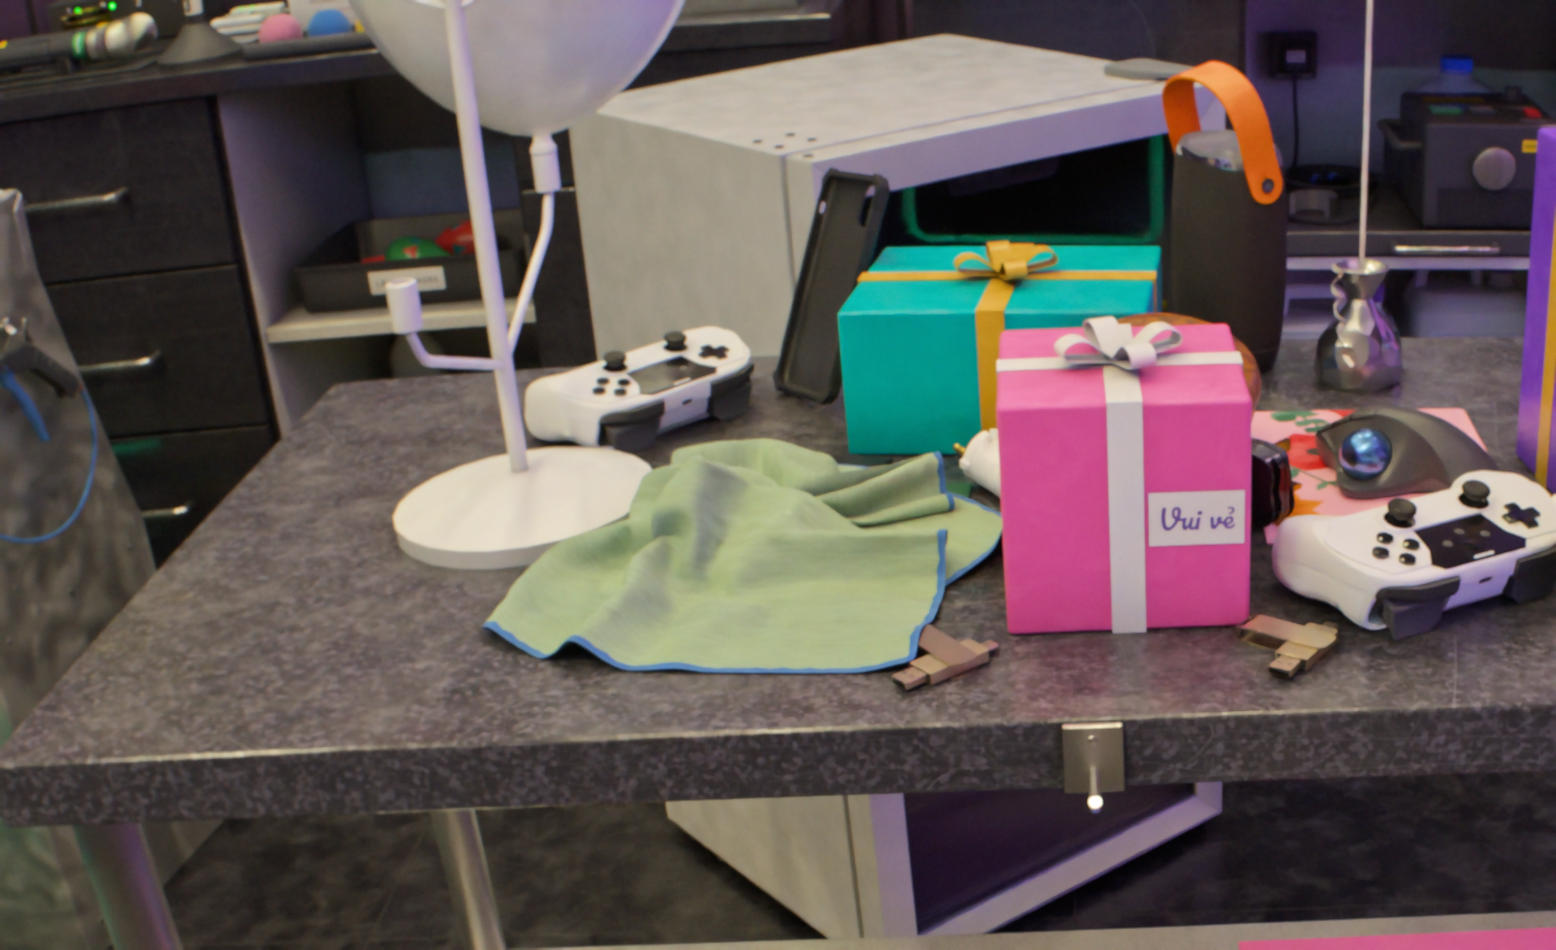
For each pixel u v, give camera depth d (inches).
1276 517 44.83
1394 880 84.72
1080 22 91.41
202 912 81.43
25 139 87.52
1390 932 67.79
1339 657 39.48
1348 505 46.11
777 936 80.69
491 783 36.82
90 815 36.36
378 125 108.87
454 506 44.47
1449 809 89.81
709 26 88.73
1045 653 39.55
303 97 99.79
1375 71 112.95
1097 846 82.92
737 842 82.65
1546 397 46.58
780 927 81.26
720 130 64.30
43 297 70.92
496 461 46.88
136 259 91.75
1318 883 84.48
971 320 47.10
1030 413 37.64
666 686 38.31
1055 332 41.64
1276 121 114.18
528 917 81.60
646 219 68.57
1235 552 39.68
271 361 97.02
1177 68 71.21
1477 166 98.74
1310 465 48.32
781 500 42.82
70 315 92.84
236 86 87.37
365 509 46.66
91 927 77.56
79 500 74.91
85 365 93.03
